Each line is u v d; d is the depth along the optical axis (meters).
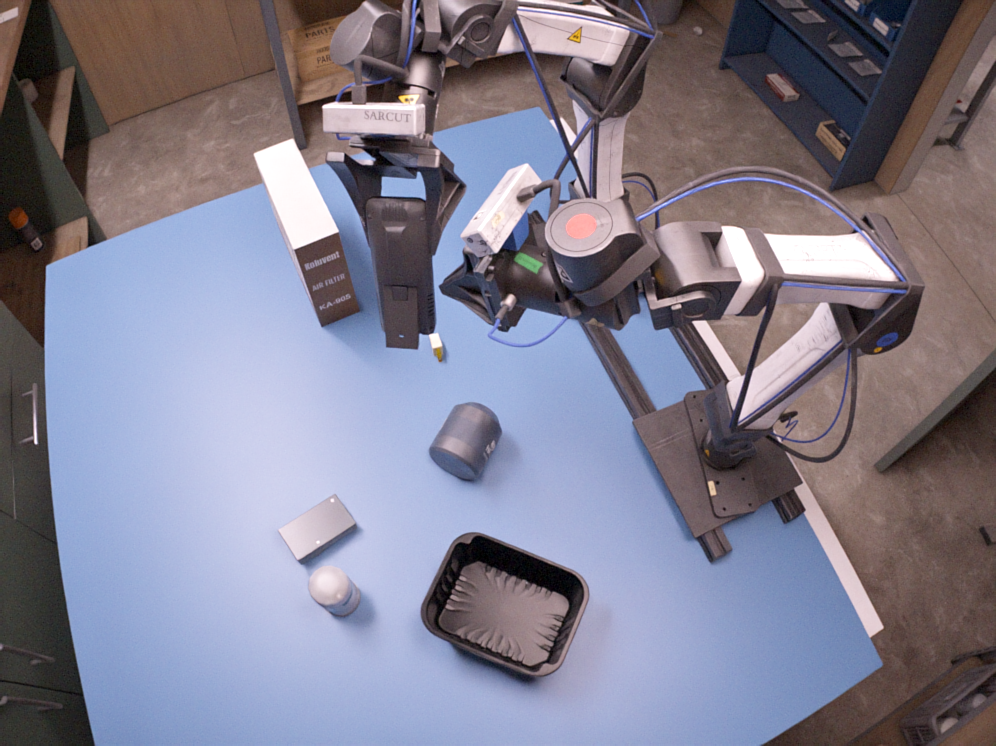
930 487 1.906
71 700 1.094
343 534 0.912
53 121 2.202
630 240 0.502
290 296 1.139
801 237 0.572
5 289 2.078
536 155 1.322
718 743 0.775
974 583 1.728
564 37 0.687
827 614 0.862
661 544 0.924
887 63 2.005
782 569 0.900
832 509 1.881
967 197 2.629
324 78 2.564
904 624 1.680
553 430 1.015
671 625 0.864
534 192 0.542
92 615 0.844
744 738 0.777
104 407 1.023
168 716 0.778
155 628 0.843
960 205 2.596
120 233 2.432
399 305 0.717
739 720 0.790
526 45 0.647
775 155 2.681
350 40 0.575
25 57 2.266
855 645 0.834
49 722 0.988
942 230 2.503
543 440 1.006
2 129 1.815
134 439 0.995
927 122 2.211
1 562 1.050
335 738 0.781
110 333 1.099
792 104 2.759
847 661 0.823
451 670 0.834
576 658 0.843
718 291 0.545
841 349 0.644
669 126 2.749
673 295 0.544
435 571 0.904
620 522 0.941
